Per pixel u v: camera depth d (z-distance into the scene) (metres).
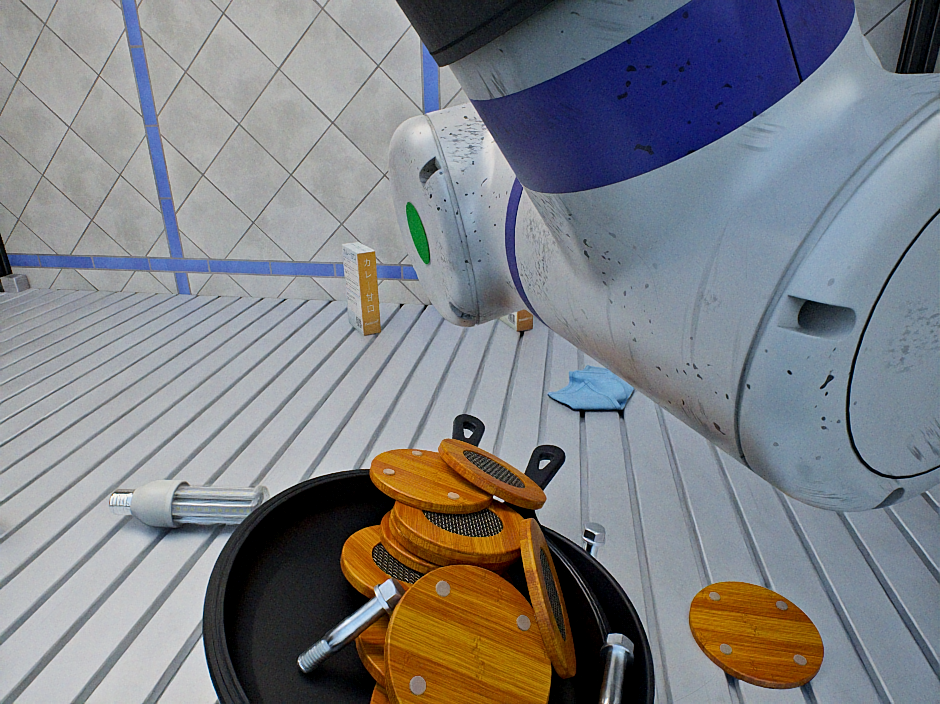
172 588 0.531
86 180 1.255
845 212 0.101
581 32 0.106
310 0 1.046
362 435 0.759
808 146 0.111
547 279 0.189
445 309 0.275
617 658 0.353
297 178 1.178
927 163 0.099
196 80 1.134
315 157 1.155
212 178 1.207
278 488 0.656
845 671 0.436
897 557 0.544
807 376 0.108
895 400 0.118
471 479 0.448
